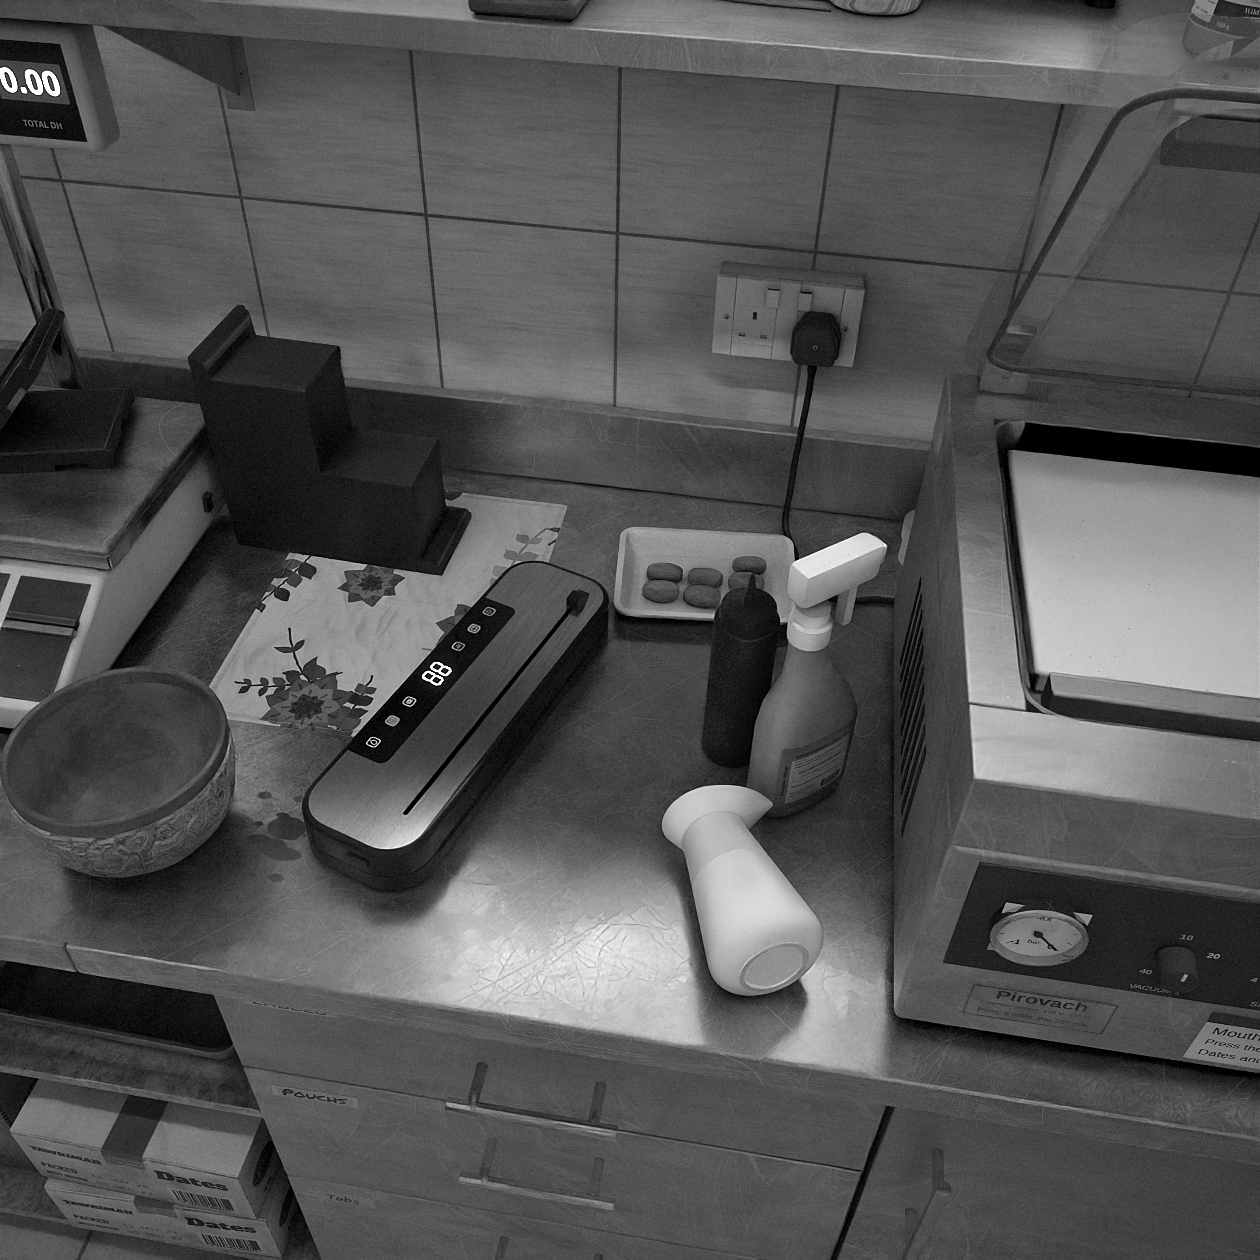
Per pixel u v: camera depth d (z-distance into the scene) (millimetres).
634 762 1076
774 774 989
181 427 1219
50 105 1058
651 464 1355
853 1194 1041
